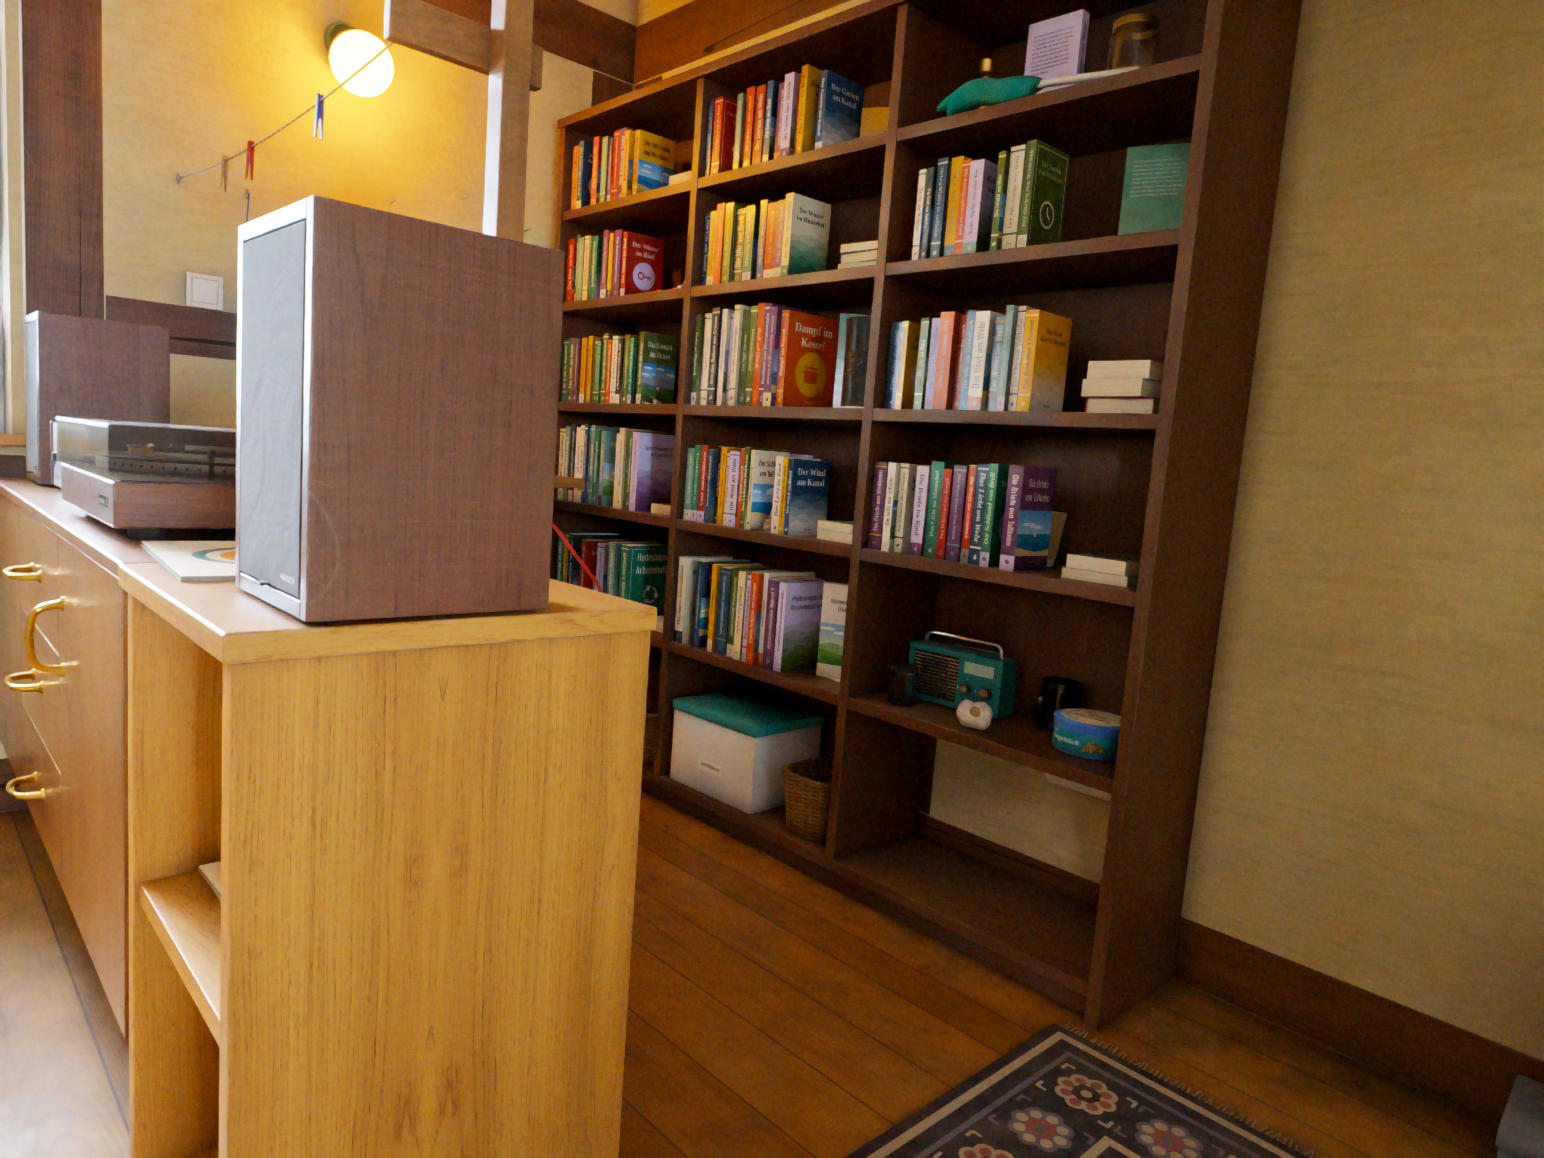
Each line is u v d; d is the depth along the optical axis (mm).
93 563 1233
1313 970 1716
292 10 2438
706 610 2527
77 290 2222
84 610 1292
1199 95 1527
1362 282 1633
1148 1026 1729
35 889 1916
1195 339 1588
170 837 1121
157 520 1267
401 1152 947
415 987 933
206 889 1100
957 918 1924
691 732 2543
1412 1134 1487
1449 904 1566
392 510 850
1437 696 1571
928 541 1983
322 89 2509
